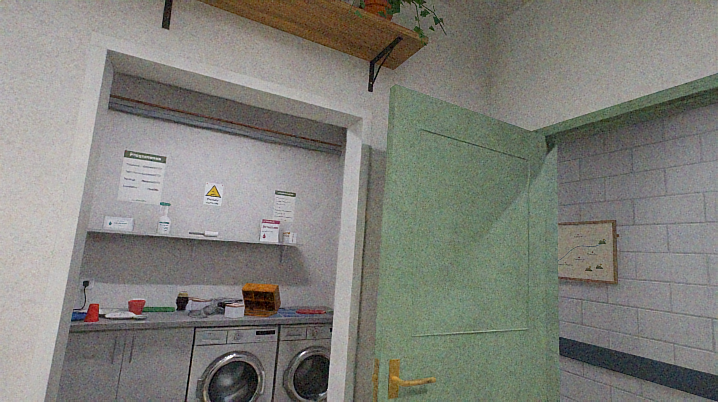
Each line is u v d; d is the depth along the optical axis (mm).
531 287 1577
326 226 3779
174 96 3216
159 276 3041
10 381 1042
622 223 2826
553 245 1751
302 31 1503
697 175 2467
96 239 2867
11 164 1082
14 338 1052
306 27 1474
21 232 1078
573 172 3218
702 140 2468
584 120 1571
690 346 2394
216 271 3248
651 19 1395
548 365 1657
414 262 1272
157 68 1320
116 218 2781
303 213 3675
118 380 2385
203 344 2649
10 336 1049
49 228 1108
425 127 1353
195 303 2947
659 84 1343
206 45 1366
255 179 3480
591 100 1555
